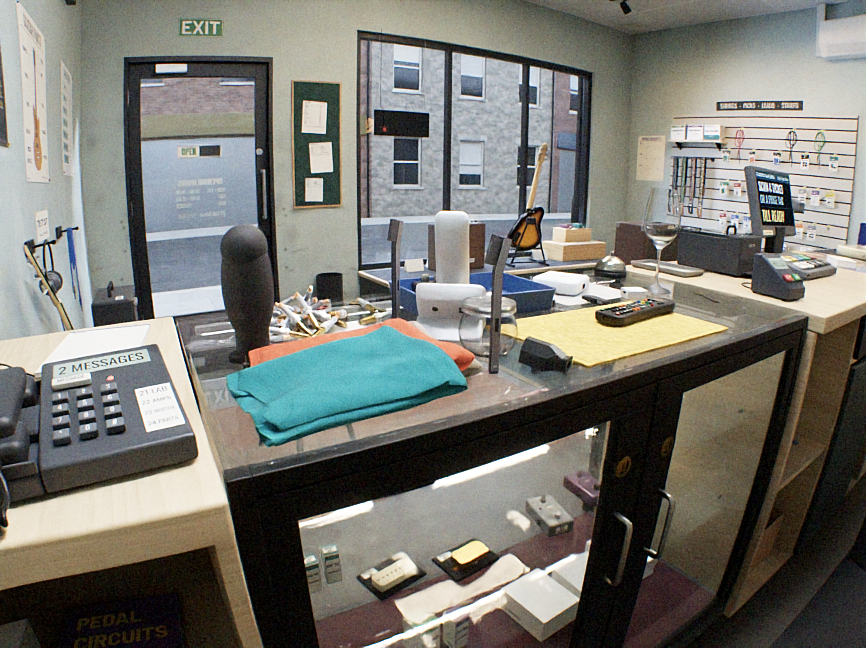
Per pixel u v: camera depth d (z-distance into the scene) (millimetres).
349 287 4134
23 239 1343
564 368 617
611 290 1108
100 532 312
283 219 3717
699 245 1412
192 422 480
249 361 619
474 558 948
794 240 3983
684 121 4736
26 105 1372
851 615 1208
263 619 447
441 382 541
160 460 386
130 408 417
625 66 5113
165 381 467
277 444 438
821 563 1449
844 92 3348
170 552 344
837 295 1150
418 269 4168
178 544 347
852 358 1191
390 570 918
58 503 329
